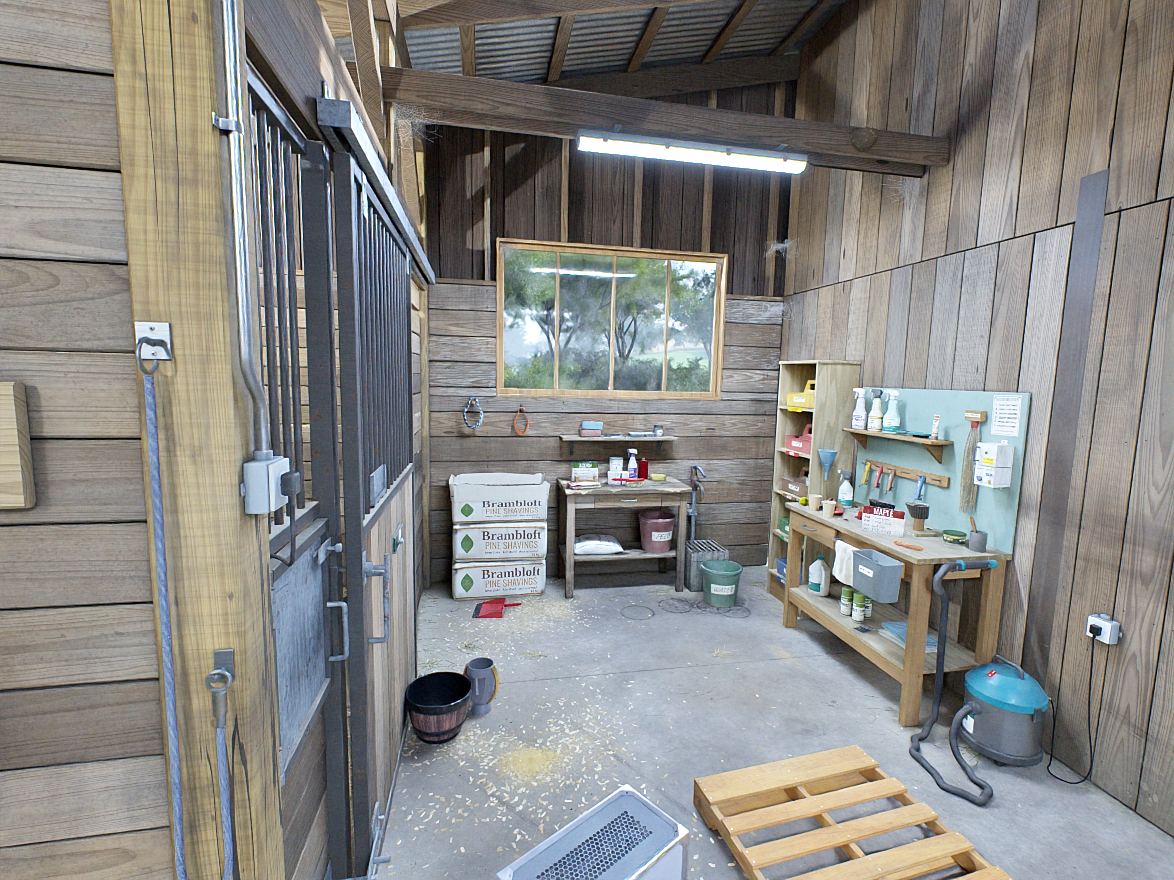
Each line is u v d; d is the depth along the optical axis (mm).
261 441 999
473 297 4344
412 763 2441
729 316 4788
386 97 2533
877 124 3711
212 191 886
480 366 4418
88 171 869
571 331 29822
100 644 951
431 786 2308
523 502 4179
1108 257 2342
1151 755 2193
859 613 3292
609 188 4566
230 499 946
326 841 1663
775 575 4373
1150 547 2196
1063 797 2330
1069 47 2497
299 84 1283
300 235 4173
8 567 911
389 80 2527
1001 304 2826
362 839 1722
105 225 881
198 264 895
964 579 3050
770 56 4550
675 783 2358
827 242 4249
